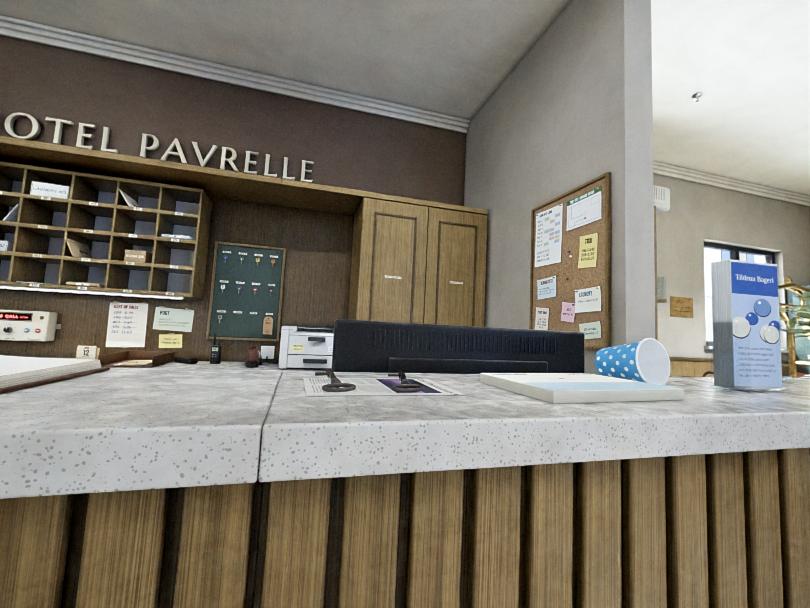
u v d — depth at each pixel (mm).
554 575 361
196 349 2360
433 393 415
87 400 305
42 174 2038
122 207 2077
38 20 2184
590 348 1557
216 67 2484
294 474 260
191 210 2407
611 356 617
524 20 2018
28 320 2061
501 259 2357
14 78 2211
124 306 2266
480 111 2816
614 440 339
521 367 731
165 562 284
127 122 2361
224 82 2540
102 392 339
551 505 366
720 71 2324
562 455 323
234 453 251
